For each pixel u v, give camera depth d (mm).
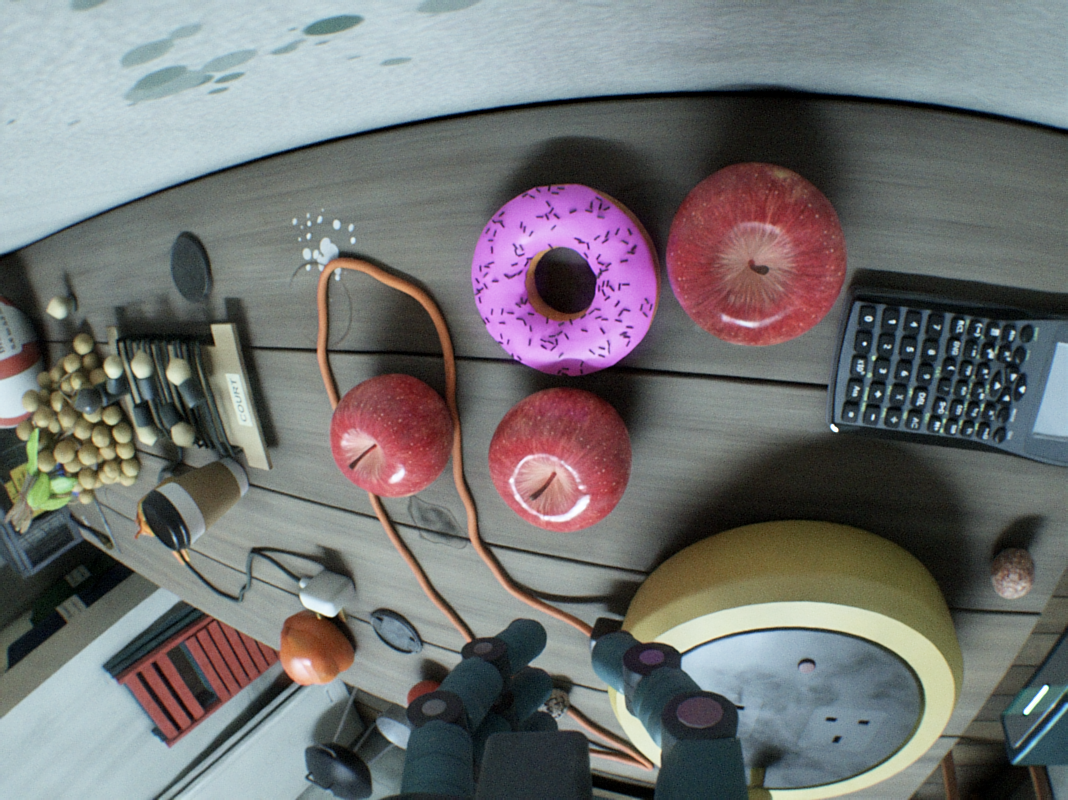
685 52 162
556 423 268
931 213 208
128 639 1598
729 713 129
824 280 187
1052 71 97
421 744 122
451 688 146
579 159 267
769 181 185
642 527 347
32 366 581
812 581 243
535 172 279
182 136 207
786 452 289
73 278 518
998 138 178
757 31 130
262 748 1985
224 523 568
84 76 94
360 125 287
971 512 254
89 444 558
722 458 306
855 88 190
